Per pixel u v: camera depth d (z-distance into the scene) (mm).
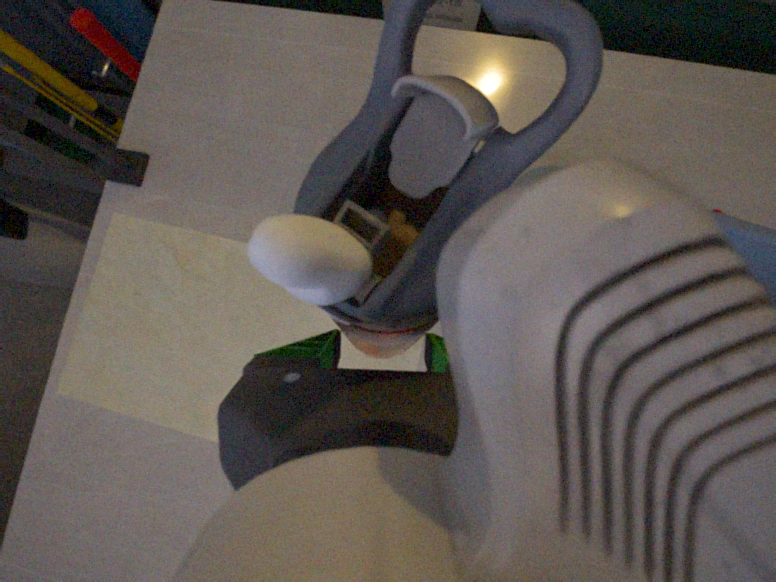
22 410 1443
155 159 578
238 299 539
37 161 1373
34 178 1377
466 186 92
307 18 588
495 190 93
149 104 592
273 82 579
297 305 531
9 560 518
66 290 1492
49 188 1557
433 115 95
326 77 573
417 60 564
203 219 559
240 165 565
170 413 526
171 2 613
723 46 568
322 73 574
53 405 542
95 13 947
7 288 1515
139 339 543
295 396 105
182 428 522
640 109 527
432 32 568
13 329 1489
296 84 575
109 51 663
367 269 81
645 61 536
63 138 1186
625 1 537
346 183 99
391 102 96
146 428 526
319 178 107
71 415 538
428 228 93
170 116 586
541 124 83
